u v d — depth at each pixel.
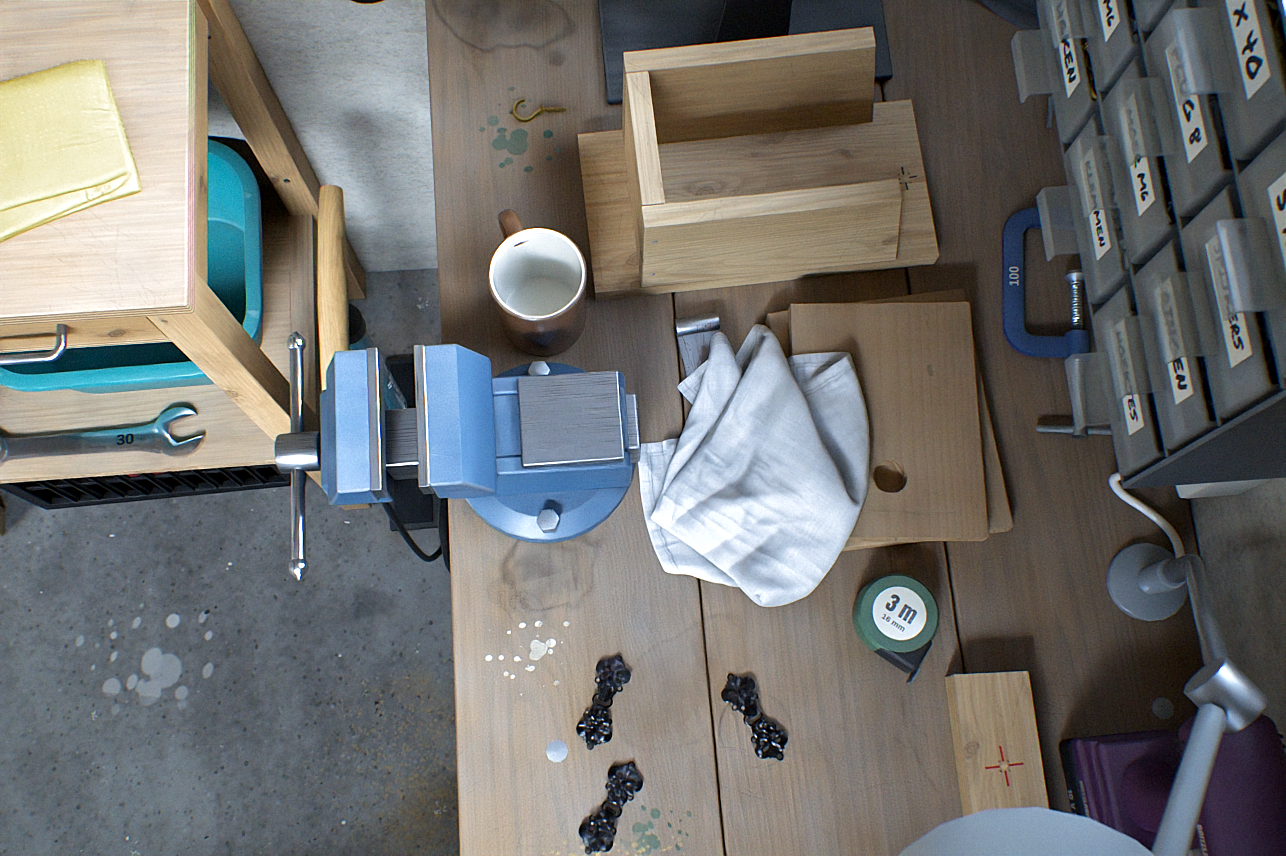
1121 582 1.011
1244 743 0.760
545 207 1.103
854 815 0.973
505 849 0.966
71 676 1.887
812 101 1.057
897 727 0.990
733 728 0.989
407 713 1.874
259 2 1.351
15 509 1.951
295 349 1.004
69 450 1.640
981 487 1.002
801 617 1.012
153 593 1.919
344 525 1.946
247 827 1.833
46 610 1.912
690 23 1.133
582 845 0.967
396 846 1.826
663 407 1.056
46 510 1.951
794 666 1.002
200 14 1.275
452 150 1.116
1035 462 1.045
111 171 1.082
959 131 1.122
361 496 0.913
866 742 0.987
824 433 1.002
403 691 1.882
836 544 0.980
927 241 1.076
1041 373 1.065
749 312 1.079
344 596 1.918
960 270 1.088
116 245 1.092
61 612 1.911
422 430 0.910
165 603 1.915
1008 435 1.051
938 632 1.009
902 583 0.988
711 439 1.025
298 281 1.711
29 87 1.103
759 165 1.094
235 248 1.719
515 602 1.014
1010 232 1.087
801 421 0.991
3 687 1.883
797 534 0.989
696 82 1.007
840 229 0.994
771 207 0.953
